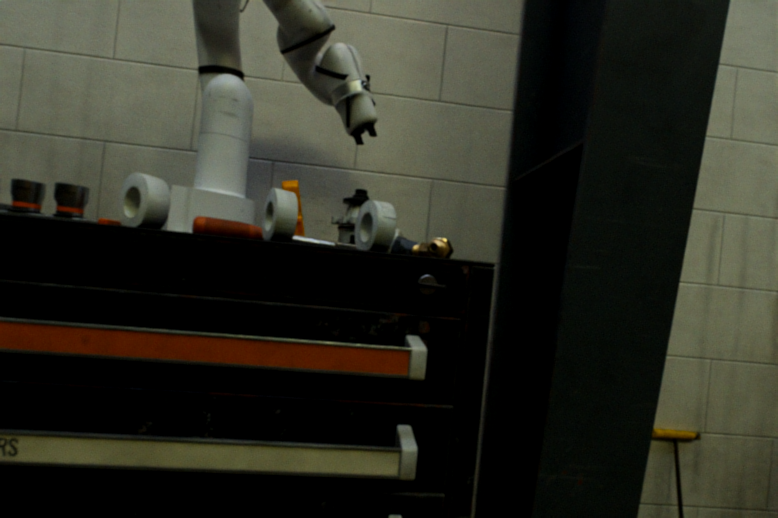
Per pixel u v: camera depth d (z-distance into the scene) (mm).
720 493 987
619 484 651
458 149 939
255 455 325
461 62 940
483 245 943
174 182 889
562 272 799
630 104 584
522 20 951
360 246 466
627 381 632
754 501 994
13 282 341
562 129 860
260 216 903
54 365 344
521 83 907
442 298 383
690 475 982
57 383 346
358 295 374
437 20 935
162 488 355
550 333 824
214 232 471
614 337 622
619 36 573
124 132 881
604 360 625
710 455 986
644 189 600
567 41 877
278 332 366
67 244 345
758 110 997
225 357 322
